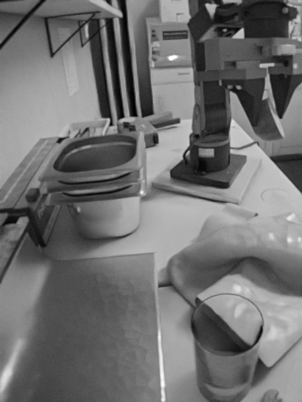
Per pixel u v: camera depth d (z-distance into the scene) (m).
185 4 1.898
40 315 0.348
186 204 0.585
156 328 0.338
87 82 1.613
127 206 0.467
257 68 0.307
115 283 0.405
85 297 0.380
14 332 0.311
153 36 2.064
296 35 2.212
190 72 1.900
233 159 0.692
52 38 1.018
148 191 0.633
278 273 0.406
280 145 2.302
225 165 0.646
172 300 0.378
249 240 0.378
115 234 0.486
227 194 0.584
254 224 0.397
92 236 0.481
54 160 0.454
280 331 0.306
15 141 0.684
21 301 0.345
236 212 0.515
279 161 2.425
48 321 0.342
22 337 0.314
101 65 2.151
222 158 0.632
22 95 0.742
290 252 0.363
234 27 0.381
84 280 0.408
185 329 0.337
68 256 0.454
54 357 0.299
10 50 0.677
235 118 2.133
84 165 0.554
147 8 2.076
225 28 0.375
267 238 0.375
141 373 0.286
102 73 2.176
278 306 0.341
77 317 0.350
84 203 0.439
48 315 0.350
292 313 0.333
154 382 0.277
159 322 0.346
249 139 0.886
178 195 0.615
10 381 0.270
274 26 0.306
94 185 0.421
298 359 0.293
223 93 0.575
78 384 0.273
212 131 0.618
